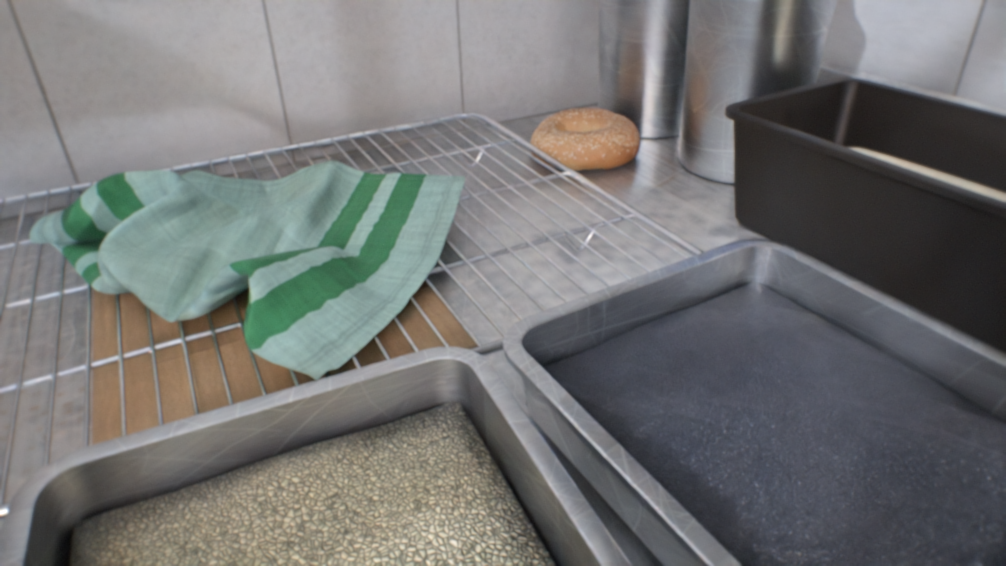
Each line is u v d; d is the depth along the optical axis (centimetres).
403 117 57.1
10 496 26.0
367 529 21.6
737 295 32.8
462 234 43.3
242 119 51.2
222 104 50.1
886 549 20.5
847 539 20.5
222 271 29.4
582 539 19.3
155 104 48.1
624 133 51.2
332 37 51.6
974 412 25.7
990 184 38.7
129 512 22.8
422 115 57.8
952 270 31.7
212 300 30.5
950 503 21.8
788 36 42.8
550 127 53.6
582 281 38.2
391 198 43.1
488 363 25.9
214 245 33.7
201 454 23.7
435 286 38.1
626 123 53.0
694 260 32.0
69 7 43.3
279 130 52.9
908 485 22.6
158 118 48.6
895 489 22.5
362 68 53.7
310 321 29.6
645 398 26.1
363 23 52.2
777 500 22.0
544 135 52.0
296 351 28.5
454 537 21.1
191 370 31.7
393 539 21.0
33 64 43.8
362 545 21.1
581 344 29.7
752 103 40.9
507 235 43.1
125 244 33.3
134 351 30.6
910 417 25.1
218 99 49.8
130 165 49.1
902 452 23.5
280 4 48.9
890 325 28.6
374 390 25.7
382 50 53.8
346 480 23.4
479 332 34.3
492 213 45.8
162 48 46.7
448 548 20.8
